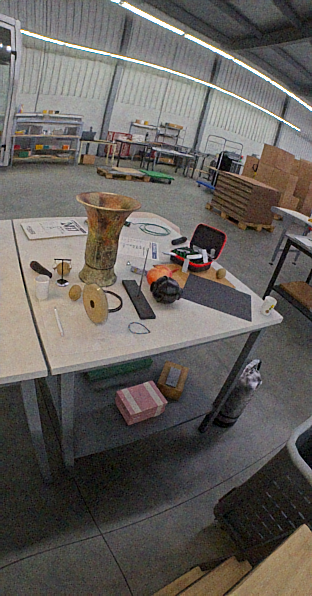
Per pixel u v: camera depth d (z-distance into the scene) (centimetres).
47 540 88.0
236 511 85.4
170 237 156.1
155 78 934.7
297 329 274.5
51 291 92.1
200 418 165.6
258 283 343.2
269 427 167.4
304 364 229.0
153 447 143.5
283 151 661.2
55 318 81.7
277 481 69.5
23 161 752.1
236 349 227.8
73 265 109.1
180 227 453.4
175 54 882.9
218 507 96.2
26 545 83.6
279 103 1243.9
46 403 150.7
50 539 88.8
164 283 94.6
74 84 822.7
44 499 104.7
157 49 847.4
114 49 788.0
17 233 123.5
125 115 994.7
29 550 82.3
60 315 83.3
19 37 139.2
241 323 100.7
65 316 83.5
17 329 74.3
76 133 717.7
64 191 508.4
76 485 115.8
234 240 463.2
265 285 343.4
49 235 125.8
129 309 93.4
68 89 826.2
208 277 124.2
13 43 139.7
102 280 100.0
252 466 141.6
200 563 84.8
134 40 789.8
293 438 68.3
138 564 87.6
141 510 111.9
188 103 1066.7
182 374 148.0
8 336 71.3
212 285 118.6
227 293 116.7
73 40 709.2
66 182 573.6
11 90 158.2
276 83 607.3
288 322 281.9
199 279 120.5
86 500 110.4
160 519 109.2
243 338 242.2
